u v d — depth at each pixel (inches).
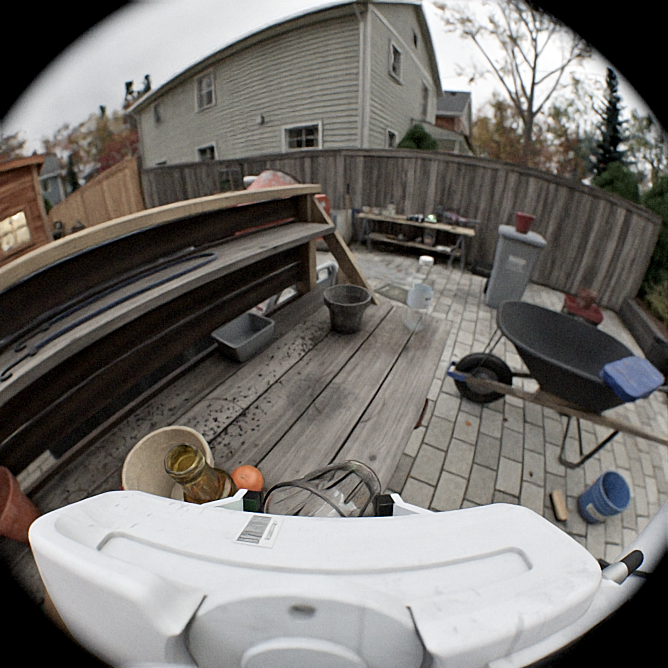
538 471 46.52
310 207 30.92
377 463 16.04
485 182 127.08
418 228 164.85
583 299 82.35
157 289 15.03
